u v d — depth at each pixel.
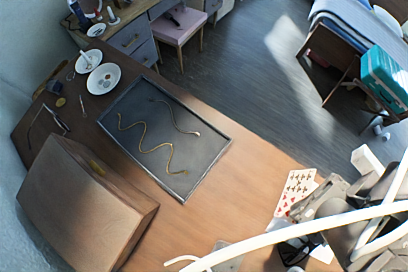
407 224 0.051
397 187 0.072
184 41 1.099
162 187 0.326
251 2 2.053
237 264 0.265
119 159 0.339
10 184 0.208
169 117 0.382
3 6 0.327
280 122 1.353
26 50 0.560
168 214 0.306
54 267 0.150
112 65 0.408
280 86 1.497
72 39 0.806
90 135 0.352
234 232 0.301
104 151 0.342
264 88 1.470
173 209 0.311
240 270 0.267
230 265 0.263
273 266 0.271
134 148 0.347
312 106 1.447
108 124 0.362
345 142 1.332
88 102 0.384
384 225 0.079
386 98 0.881
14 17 0.408
